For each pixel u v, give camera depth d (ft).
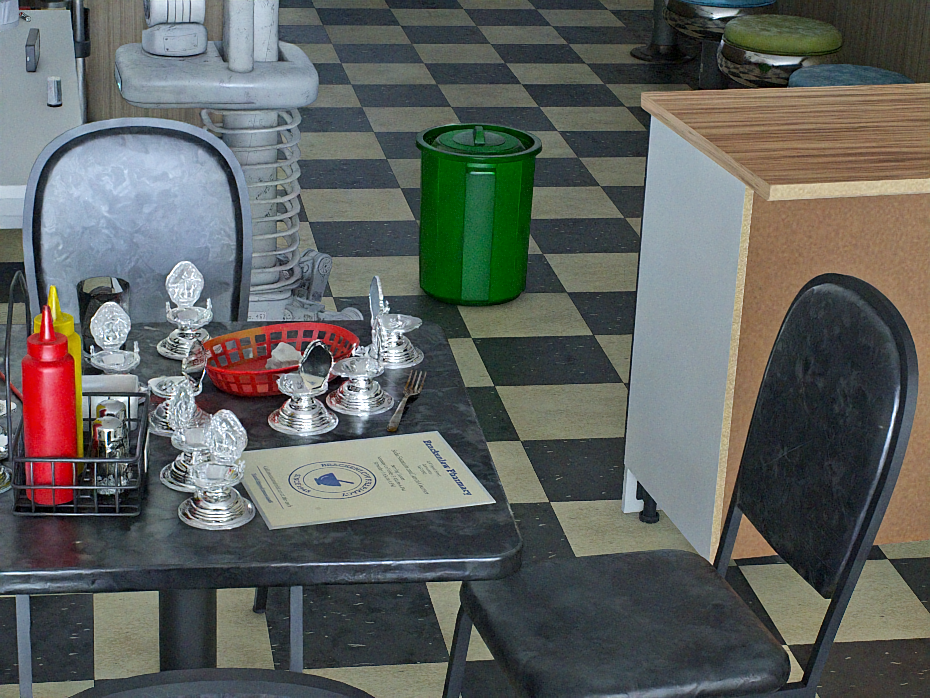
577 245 18.804
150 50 14.102
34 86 14.091
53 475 7.810
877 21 22.130
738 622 9.236
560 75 24.664
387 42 25.852
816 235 11.740
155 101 13.733
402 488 8.225
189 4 14.011
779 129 12.206
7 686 11.352
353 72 24.366
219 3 19.912
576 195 20.222
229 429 7.907
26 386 7.741
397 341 9.459
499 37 26.372
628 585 9.524
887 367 8.709
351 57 25.045
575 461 14.426
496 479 8.354
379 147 21.482
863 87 13.242
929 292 12.094
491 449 14.553
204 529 7.830
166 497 8.071
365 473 8.340
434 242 17.105
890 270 11.963
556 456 14.491
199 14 14.064
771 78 20.859
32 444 7.814
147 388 9.027
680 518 12.711
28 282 11.067
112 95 20.066
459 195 16.823
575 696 8.645
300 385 8.808
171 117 20.247
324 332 9.786
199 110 20.269
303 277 15.601
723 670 8.864
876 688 11.734
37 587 7.501
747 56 20.920
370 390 8.938
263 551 7.684
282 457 8.448
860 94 13.069
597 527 13.483
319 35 26.045
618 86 24.293
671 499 12.836
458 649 9.880
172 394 8.112
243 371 8.912
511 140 17.141
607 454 14.560
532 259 18.388
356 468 8.380
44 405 7.738
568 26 27.131
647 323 13.038
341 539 7.802
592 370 16.010
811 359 9.272
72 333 7.988
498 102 23.377
